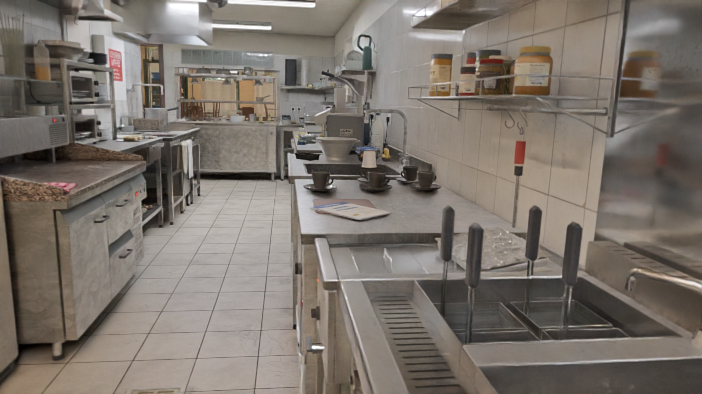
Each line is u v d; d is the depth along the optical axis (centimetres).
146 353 257.3
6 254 227.4
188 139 601.4
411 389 77.4
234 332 283.2
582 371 80.6
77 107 368.4
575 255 92.7
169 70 827.5
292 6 592.5
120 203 306.7
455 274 120.7
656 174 112.5
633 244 119.9
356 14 590.8
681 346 86.9
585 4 139.9
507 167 188.6
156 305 317.0
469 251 90.9
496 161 198.5
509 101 187.1
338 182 261.1
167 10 537.5
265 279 368.3
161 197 502.1
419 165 296.7
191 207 604.5
